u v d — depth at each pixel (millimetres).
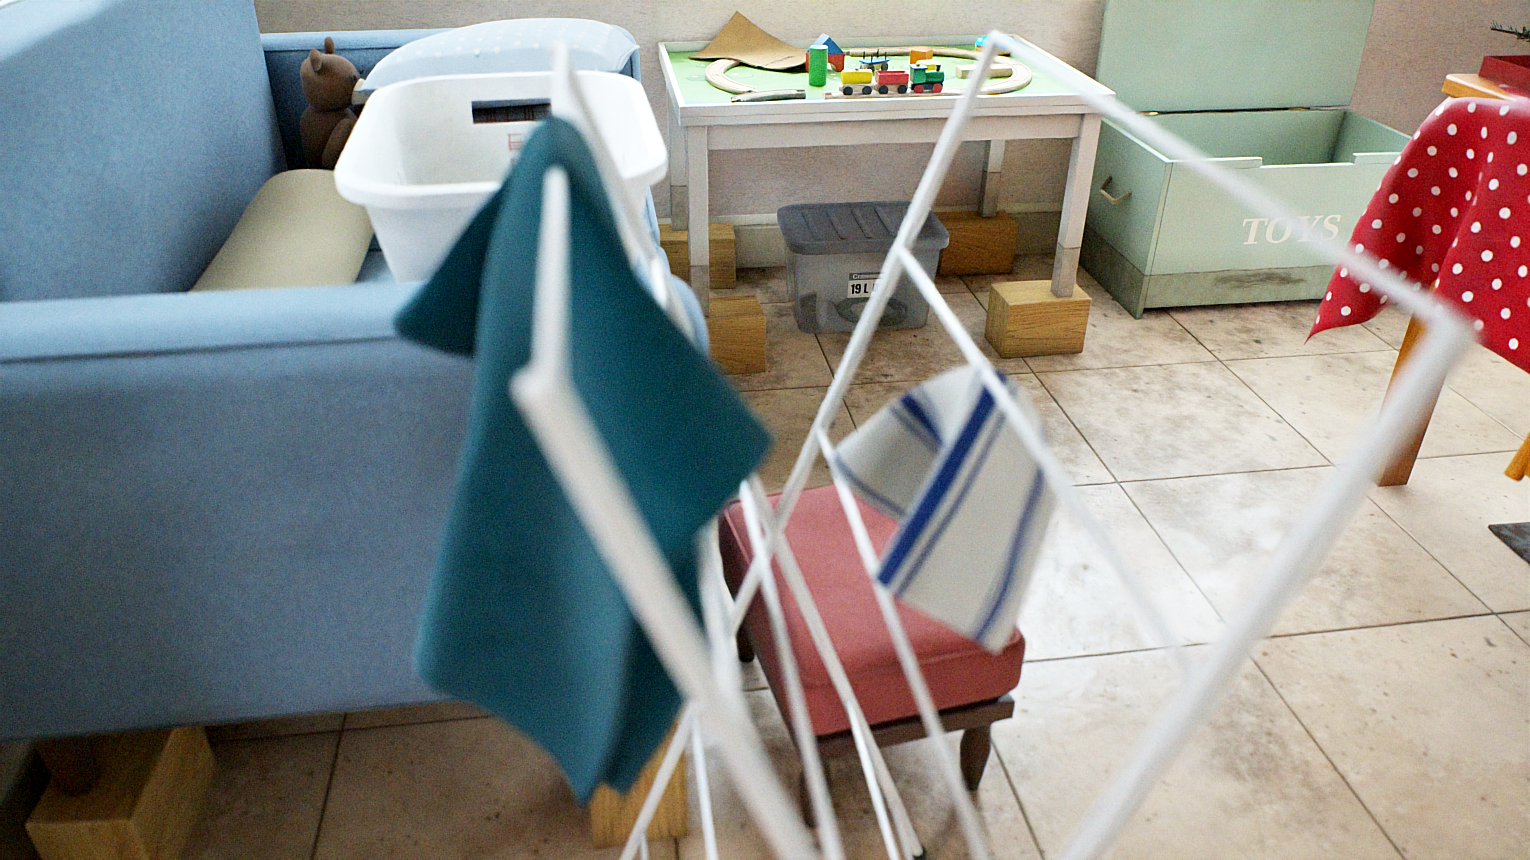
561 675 738
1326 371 2506
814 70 2364
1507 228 1683
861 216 2680
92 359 964
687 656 430
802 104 2183
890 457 829
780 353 2566
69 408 970
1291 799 1455
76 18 1290
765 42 2674
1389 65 2990
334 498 1052
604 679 676
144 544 1047
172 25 1532
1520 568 1883
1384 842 1395
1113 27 2770
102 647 1101
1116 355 2568
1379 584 1844
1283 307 2806
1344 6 2828
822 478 2114
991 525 760
